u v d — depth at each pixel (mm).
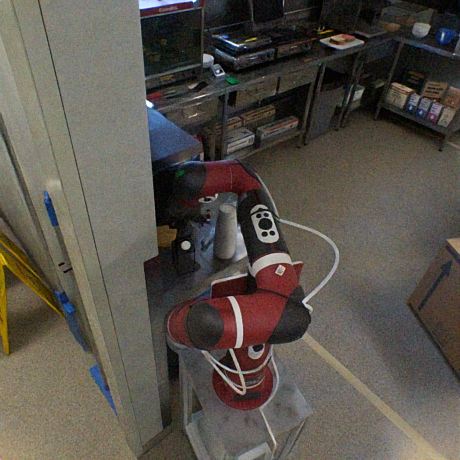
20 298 2537
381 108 4731
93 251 927
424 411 2124
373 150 4032
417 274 2834
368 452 1964
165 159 1079
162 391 1636
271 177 3615
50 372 2190
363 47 3655
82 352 2285
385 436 2023
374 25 3917
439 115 4025
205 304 799
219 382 1366
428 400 2169
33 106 684
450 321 2259
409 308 2606
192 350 1469
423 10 4169
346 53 3539
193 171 987
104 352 1252
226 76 3002
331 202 3388
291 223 954
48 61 627
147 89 2780
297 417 1310
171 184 1643
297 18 3868
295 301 800
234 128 3776
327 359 2318
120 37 682
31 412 2032
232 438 1254
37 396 2092
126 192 892
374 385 2218
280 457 1621
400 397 2174
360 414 2098
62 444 1930
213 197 1049
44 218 1684
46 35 606
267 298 804
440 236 3136
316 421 2062
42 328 2387
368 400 2154
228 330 759
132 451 1902
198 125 3805
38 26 590
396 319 2546
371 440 2006
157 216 1779
